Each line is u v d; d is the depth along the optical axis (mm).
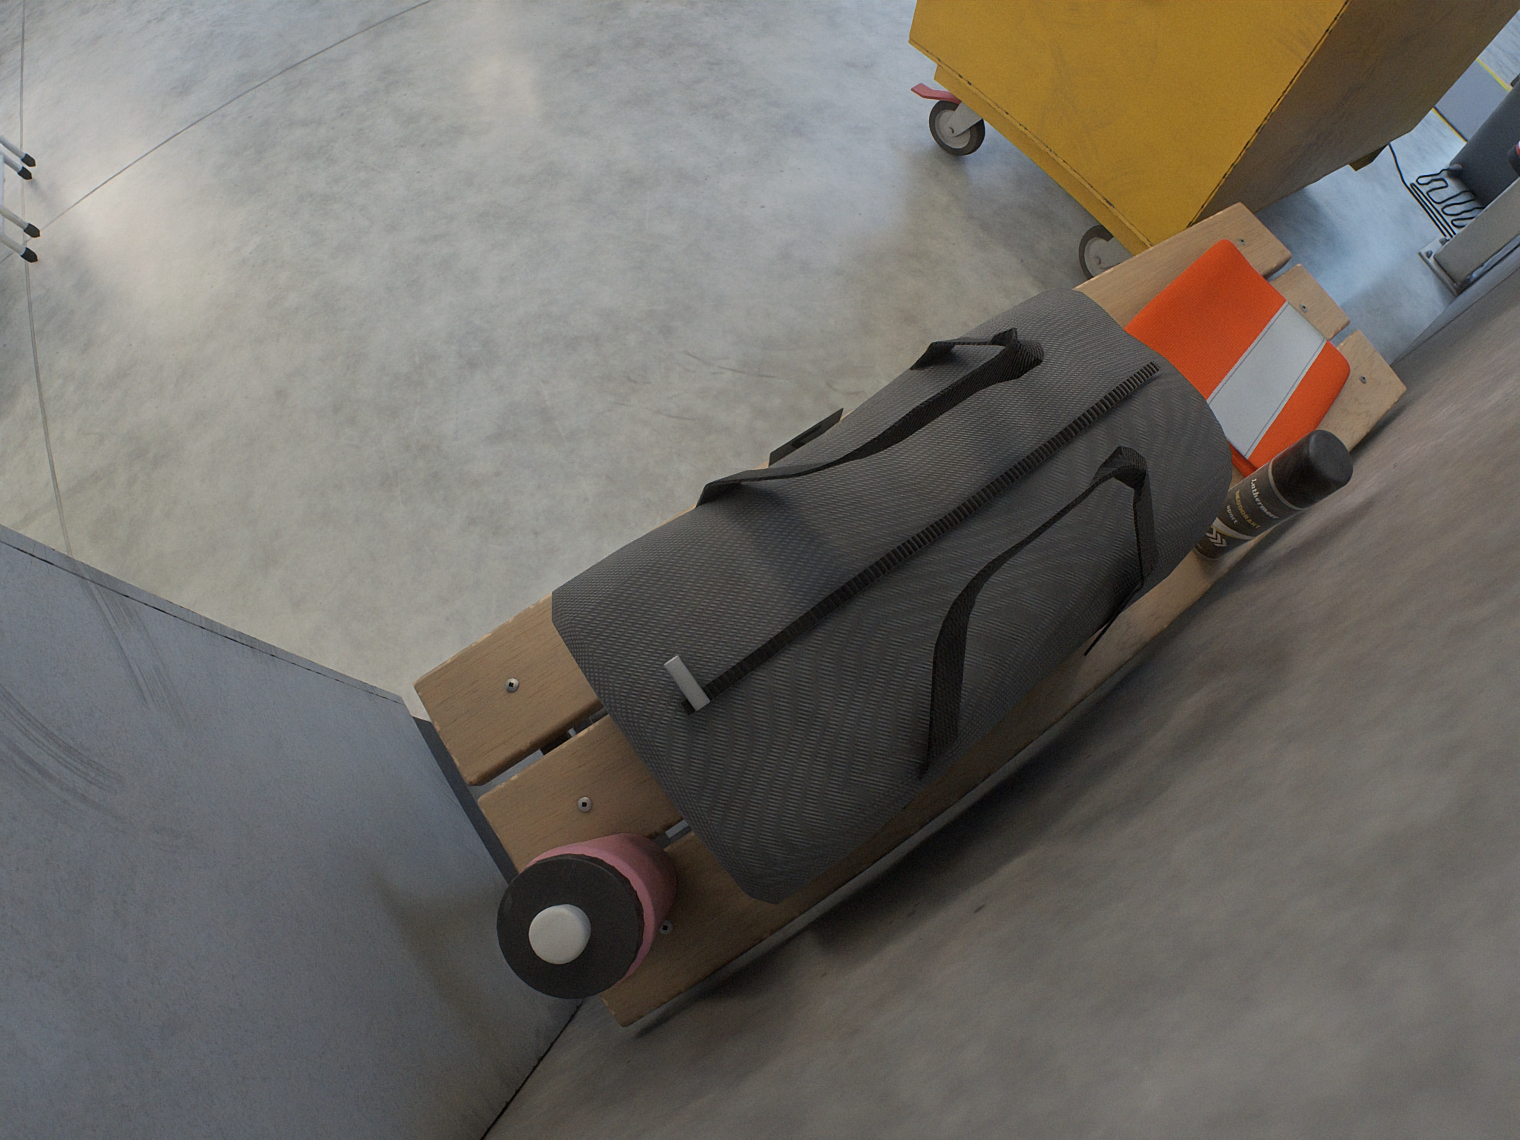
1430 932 103
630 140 1254
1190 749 307
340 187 1233
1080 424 369
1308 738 221
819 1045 278
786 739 339
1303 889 151
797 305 1145
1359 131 848
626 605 355
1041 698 537
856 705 338
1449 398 486
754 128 1265
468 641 994
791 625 336
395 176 1236
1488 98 1547
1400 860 129
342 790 574
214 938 315
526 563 1024
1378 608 266
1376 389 627
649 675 343
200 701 434
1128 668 589
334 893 461
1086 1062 154
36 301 1185
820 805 339
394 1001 442
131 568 1019
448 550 1029
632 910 299
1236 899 172
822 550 345
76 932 230
